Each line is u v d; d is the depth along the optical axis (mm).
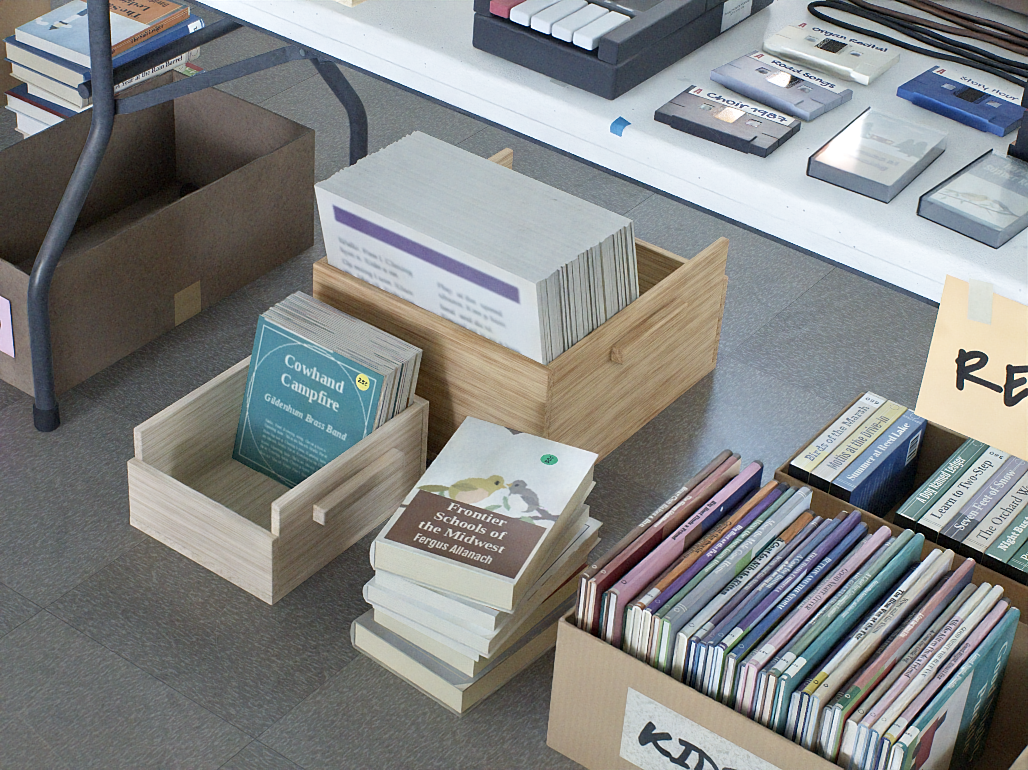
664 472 2524
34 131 2922
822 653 1960
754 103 1715
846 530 2103
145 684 2171
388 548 2105
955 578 2040
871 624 1984
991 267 1526
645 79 1724
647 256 2686
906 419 2454
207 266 2718
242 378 2429
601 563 2029
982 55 1814
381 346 2364
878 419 2451
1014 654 2098
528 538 2118
